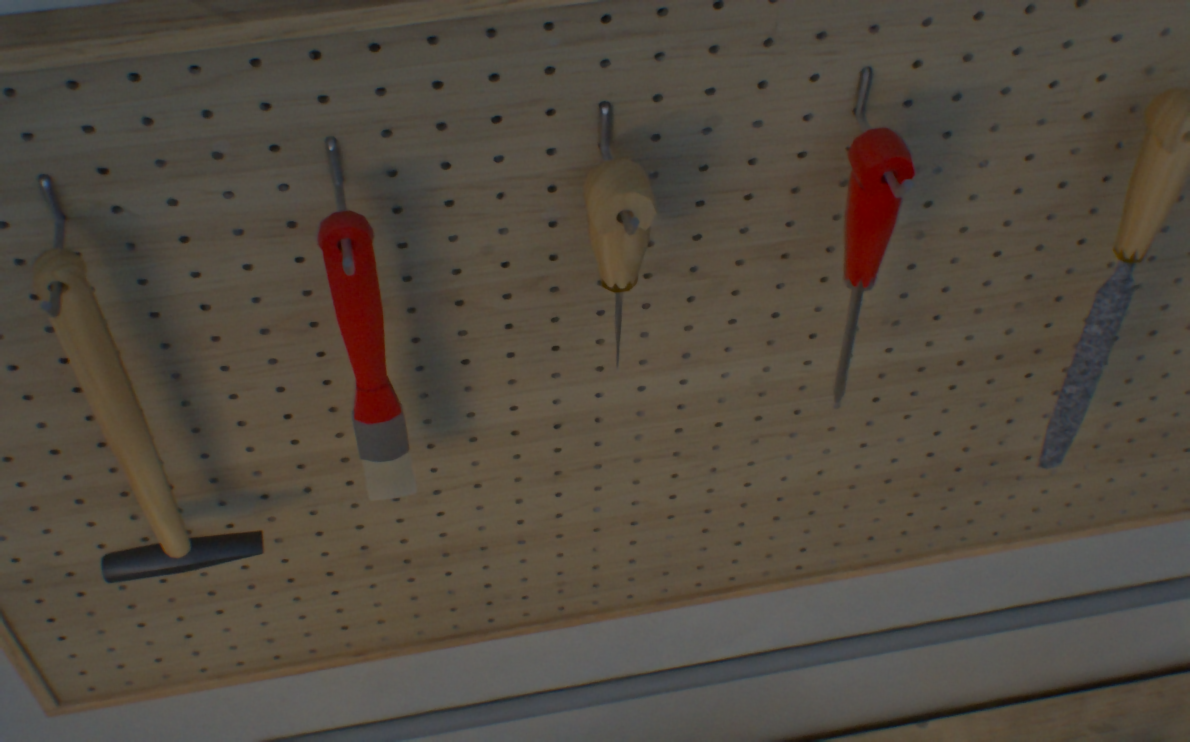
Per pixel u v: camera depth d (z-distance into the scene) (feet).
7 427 2.550
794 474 3.182
